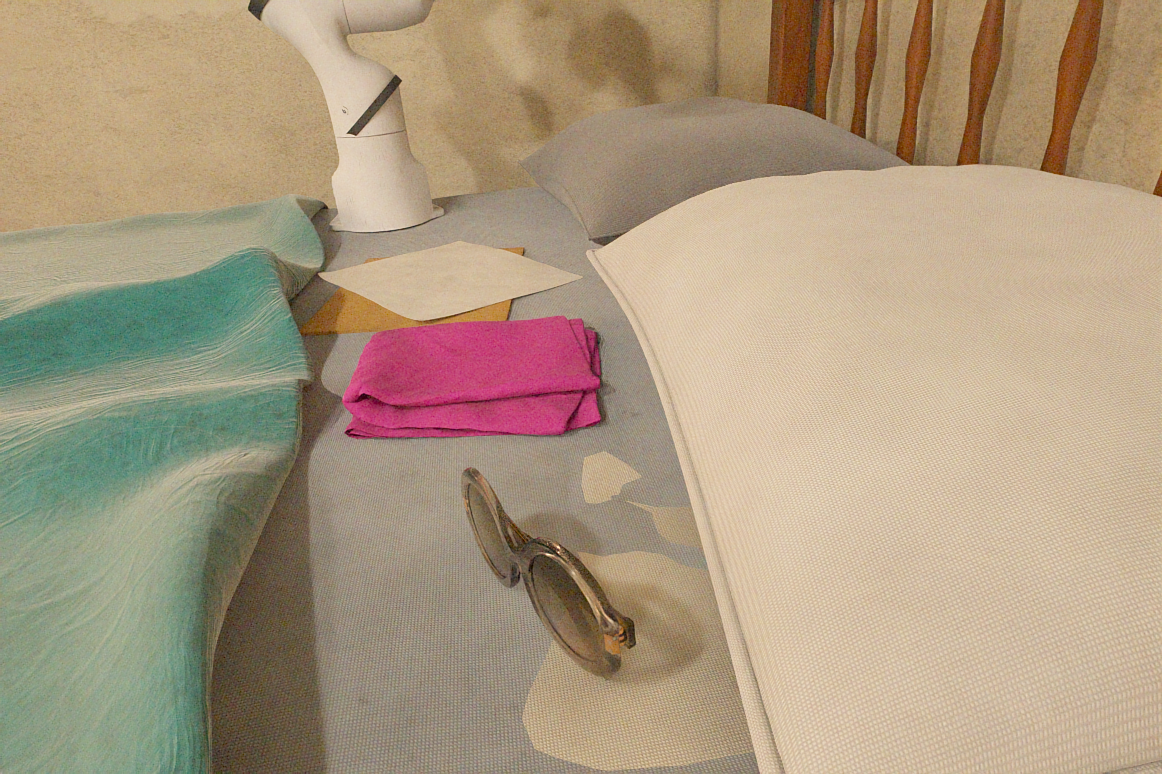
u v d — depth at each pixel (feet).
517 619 1.203
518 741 0.999
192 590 1.052
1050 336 1.005
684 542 1.353
